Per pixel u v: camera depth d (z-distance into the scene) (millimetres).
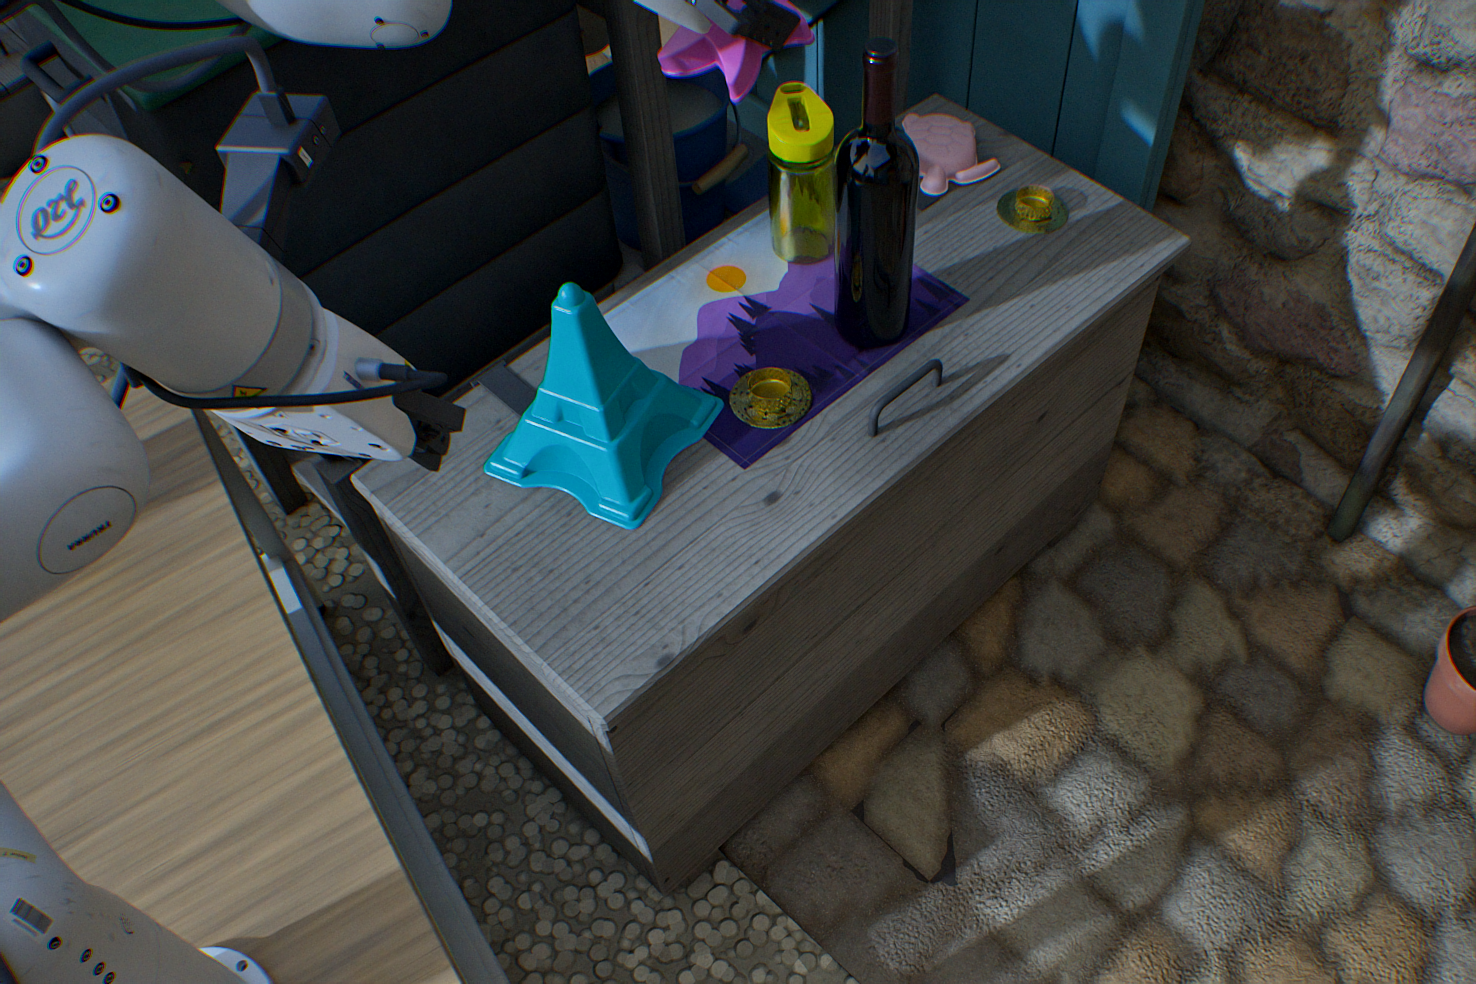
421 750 1481
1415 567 1623
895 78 892
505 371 1107
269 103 480
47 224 377
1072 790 1461
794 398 1090
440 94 979
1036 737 1494
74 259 376
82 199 376
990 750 1490
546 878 1403
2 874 561
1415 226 1291
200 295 424
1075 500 1556
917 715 1518
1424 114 1188
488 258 1150
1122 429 1747
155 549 1034
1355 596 1612
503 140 1065
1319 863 1414
